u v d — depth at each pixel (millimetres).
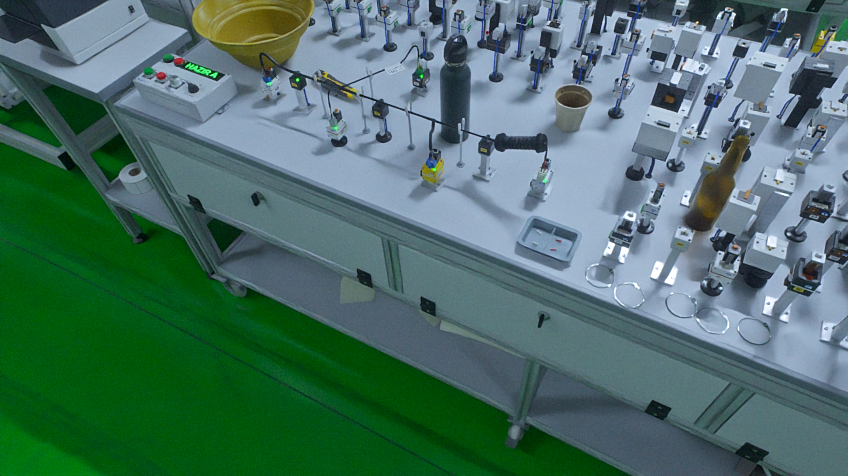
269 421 1894
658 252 1171
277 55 1530
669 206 1248
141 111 1479
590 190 1282
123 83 1585
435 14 1698
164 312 2164
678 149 1359
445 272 1322
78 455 1844
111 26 1637
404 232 1280
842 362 1017
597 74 1547
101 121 2499
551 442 1835
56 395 1970
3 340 2107
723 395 1147
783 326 1061
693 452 1614
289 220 1513
